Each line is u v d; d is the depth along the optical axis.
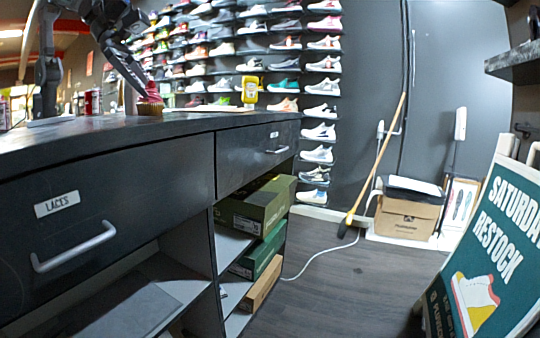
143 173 0.269
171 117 0.365
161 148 0.293
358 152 1.897
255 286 0.882
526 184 0.364
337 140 1.958
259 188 0.816
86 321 0.267
